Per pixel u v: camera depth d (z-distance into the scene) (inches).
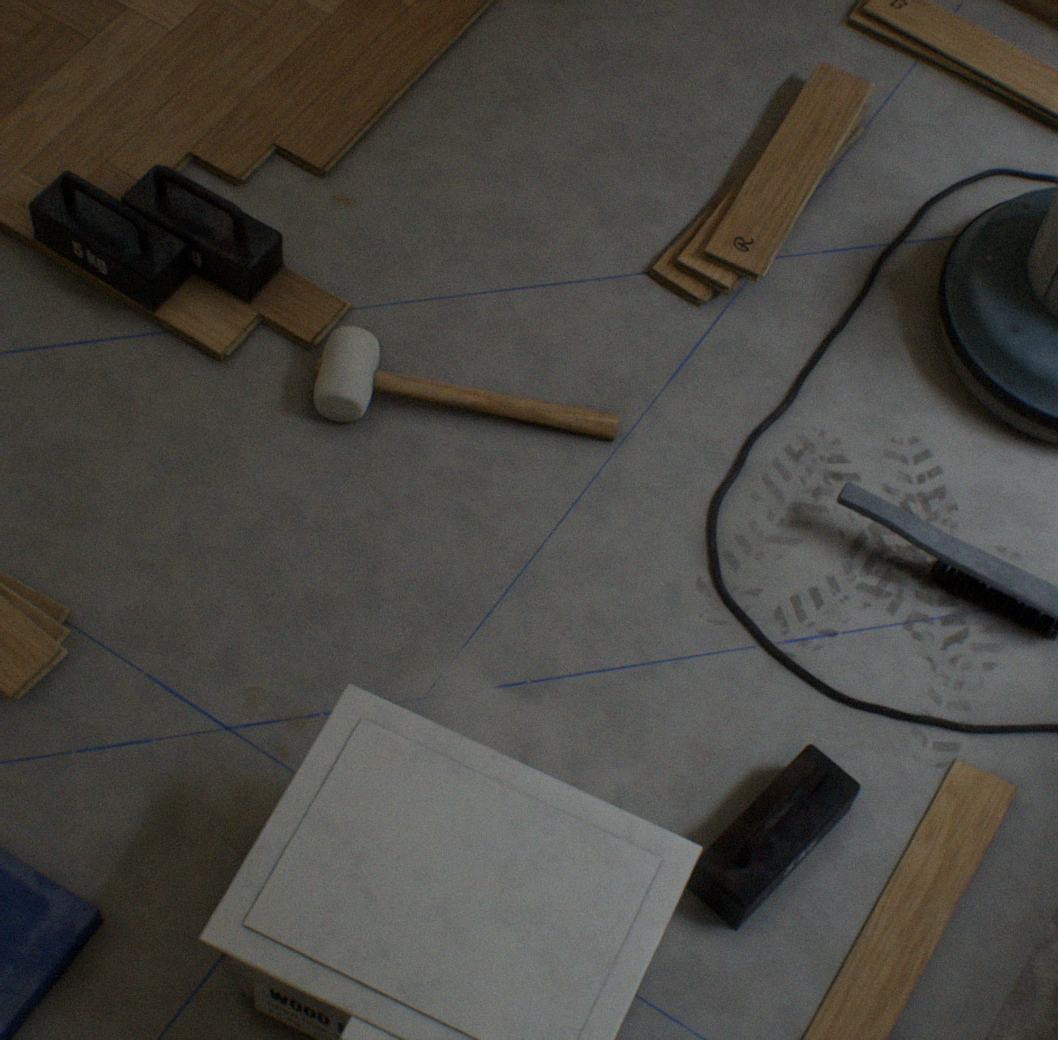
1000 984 75.48
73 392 86.20
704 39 99.84
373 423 86.51
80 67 95.08
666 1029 73.66
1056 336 86.29
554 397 87.92
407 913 67.89
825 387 89.30
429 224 92.40
